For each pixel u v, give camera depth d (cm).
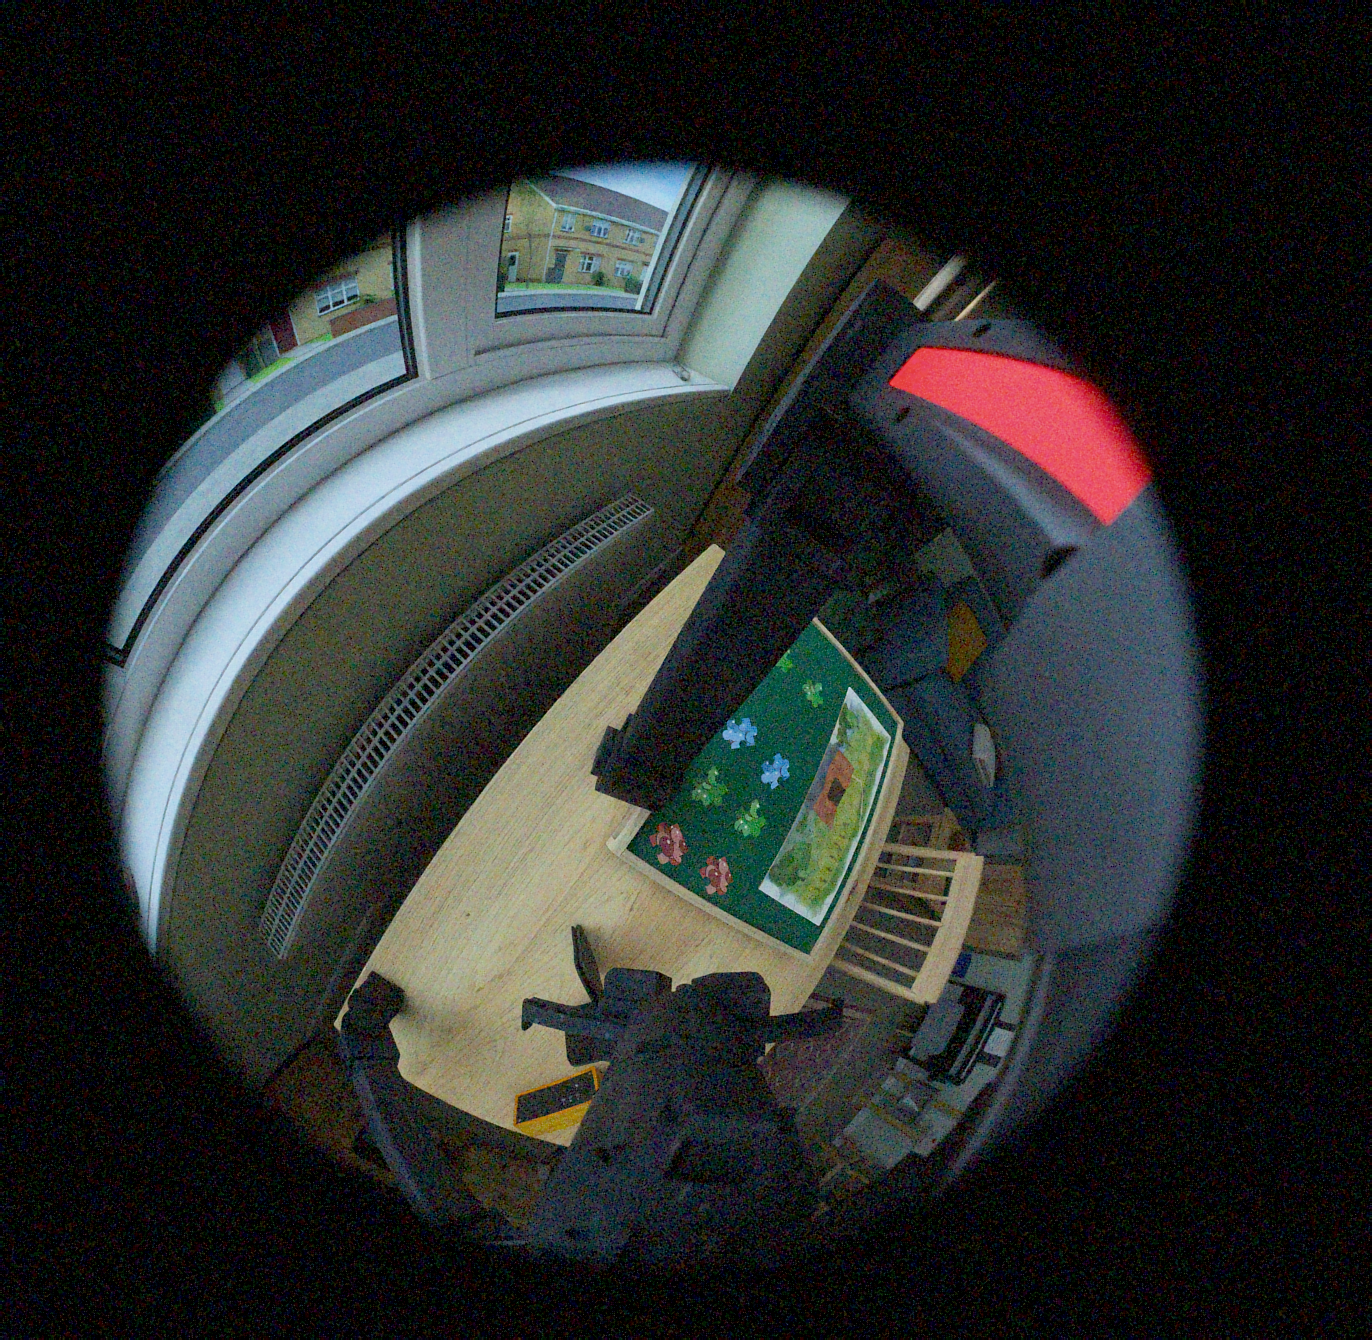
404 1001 22.1
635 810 37.5
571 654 78.2
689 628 17.1
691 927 36.4
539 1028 27.0
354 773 28.6
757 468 9.7
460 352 16.5
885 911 59.1
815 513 10.4
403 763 34.6
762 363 40.4
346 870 31.1
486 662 40.7
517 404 25.9
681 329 34.2
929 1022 101.6
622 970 13.5
